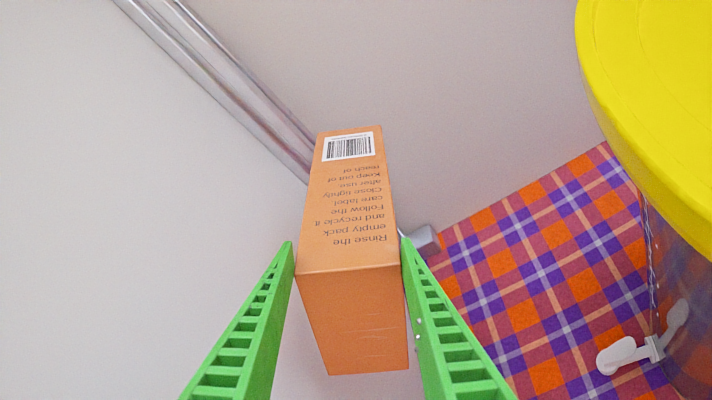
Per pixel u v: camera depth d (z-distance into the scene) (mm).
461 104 486
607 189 502
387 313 215
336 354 239
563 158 563
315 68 436
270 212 396
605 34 164
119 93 277
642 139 115
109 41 289
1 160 166
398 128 503
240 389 103
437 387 109
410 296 168
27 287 154
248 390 106
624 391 347
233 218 338
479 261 572
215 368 112
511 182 588
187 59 370
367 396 375
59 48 233
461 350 118
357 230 219
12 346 135
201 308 255
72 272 181
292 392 288
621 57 150
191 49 371
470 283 559
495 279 538
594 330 411
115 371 176
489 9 400
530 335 460
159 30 343
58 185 196
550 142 540
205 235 296
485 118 503
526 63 450
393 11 397
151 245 243
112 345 183
